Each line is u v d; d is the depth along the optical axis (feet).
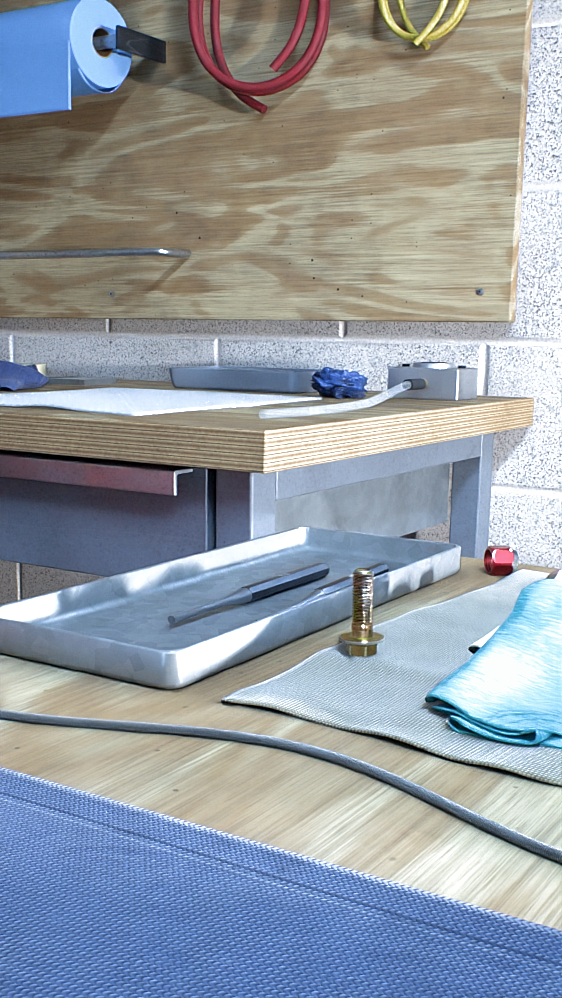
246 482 3.148
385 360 4.954
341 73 4.741
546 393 4.601
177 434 3.103
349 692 1.585
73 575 6.141
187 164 5.215
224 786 1.262
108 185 5.472
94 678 1.642
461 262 4.599
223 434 3.022
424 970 0.878
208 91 5.093
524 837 1.118
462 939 0.922
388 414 3.582
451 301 4.649
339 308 4.924
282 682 1.621
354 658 1.724
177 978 0.865
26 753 1.351
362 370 5.021
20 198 5.778
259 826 1.162
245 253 5.129
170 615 1.874
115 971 0.873
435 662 1.731
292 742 1.367
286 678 1.640
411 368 4.394
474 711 1.437
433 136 4.575
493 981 0.864
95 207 5.535
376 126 4.697
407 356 4.896
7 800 1.180
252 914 0.958
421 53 4.545
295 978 0.867
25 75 5.014
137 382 5.404
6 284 5.924
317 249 4.933
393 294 4.779
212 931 0.932
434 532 4.964
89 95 5.444
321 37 4.693
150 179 5.337
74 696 1.561
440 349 4.811
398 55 4.597
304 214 4.939
